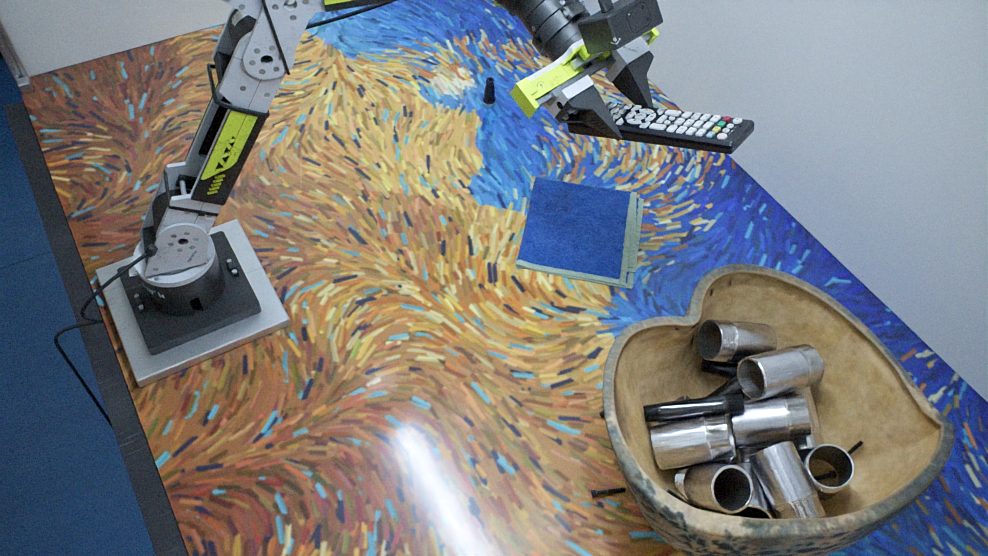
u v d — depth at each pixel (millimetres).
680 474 894
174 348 1004
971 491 956
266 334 1038
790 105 1131
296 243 1135
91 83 1317
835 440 936
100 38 1334
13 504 1711
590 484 939
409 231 1158
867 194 1072
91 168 1203
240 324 1030
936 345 1067
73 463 1772
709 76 1254
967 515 938
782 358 887
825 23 1027
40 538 1671
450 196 1203
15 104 1283
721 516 757
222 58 823
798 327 960
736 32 1168
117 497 1731
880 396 895
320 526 894
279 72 801
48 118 1263
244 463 934
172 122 1271
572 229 1165
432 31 1443
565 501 925
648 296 1108
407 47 1412
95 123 1261
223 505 903
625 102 1351
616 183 1236
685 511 758
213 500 906
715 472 831
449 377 1016
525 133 1294
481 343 1049
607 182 1236
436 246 1144
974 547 915
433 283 1104
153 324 1006
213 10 1401
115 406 974
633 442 851
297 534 888
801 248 1174
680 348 934
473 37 1438
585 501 926
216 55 826
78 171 1198
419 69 1378
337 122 1289
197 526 888
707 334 960
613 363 853
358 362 1023
